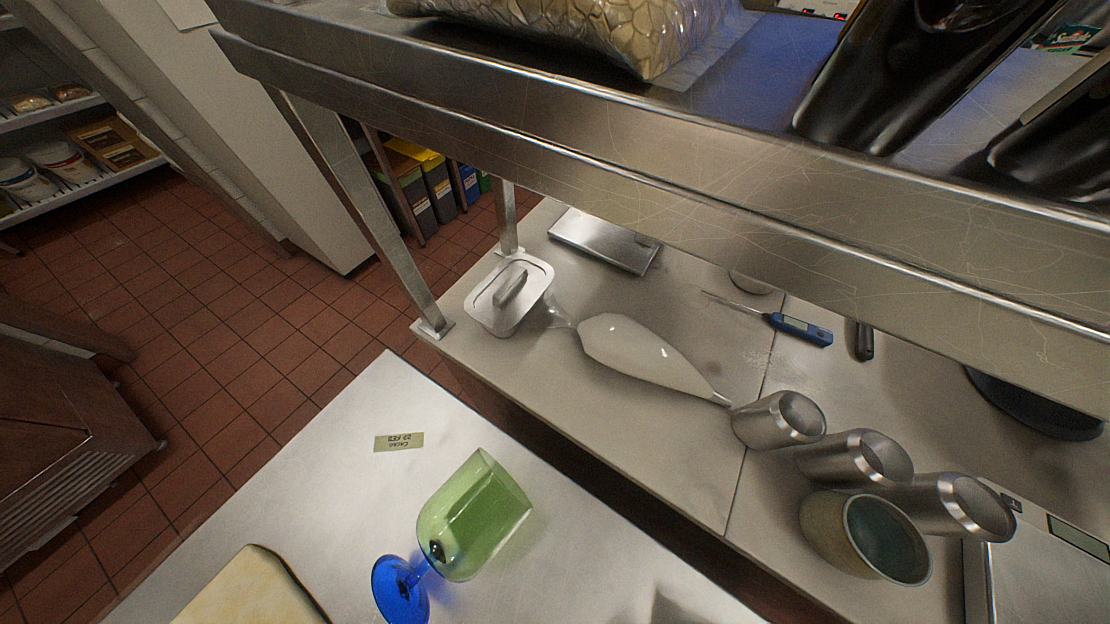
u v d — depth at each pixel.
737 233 0.102
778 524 0.385
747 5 0.233
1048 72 0.162
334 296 1.694
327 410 0.461
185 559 0.362
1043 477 0.416
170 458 1.231
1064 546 0.350
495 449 0.432
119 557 1.056
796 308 0.572
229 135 1.034
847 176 0.076
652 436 0.443
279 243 1.775
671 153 0.095
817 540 0.346
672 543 0.793
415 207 1.734
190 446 1.257
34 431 0.867
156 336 1.547
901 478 0.342
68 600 0.994
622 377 0.494
